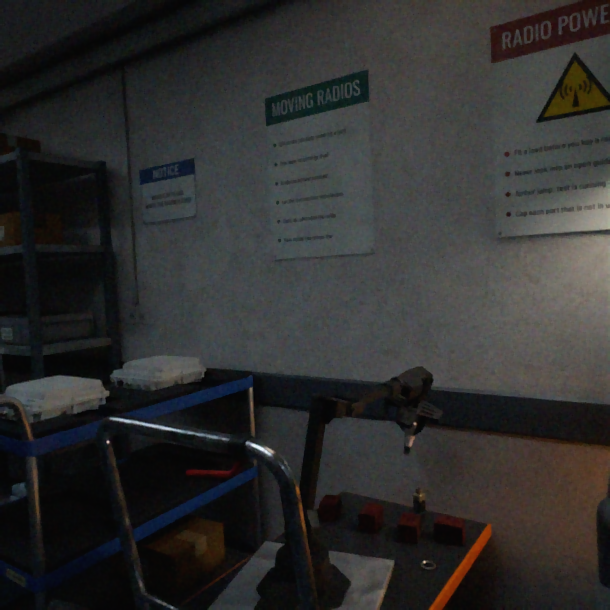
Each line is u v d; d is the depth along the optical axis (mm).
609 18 1351
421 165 1657
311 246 1899
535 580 1554
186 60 2178
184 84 2194
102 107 2497
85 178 2607
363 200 1772
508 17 1488
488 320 1577
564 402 1457
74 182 2659
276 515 2083
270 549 1436
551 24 1425
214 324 2195
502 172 1521
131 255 2430
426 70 1627
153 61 2286
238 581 1293
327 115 1825
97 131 2530
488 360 1585
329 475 1931
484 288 1577
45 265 2854
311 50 1848
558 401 1465
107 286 2444
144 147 2356
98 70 2447
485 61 1530
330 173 1835
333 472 1920
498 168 1526
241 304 2106
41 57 2573
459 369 1636
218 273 2163
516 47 1477
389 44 1688
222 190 2120
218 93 2096
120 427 987
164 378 1837
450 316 1640
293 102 1898
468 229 1591
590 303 1424
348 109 1779
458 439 1653
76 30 2328
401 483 1773
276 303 2010
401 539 1477
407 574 1320
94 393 1622
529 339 1517
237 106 2047
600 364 1421
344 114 1789
